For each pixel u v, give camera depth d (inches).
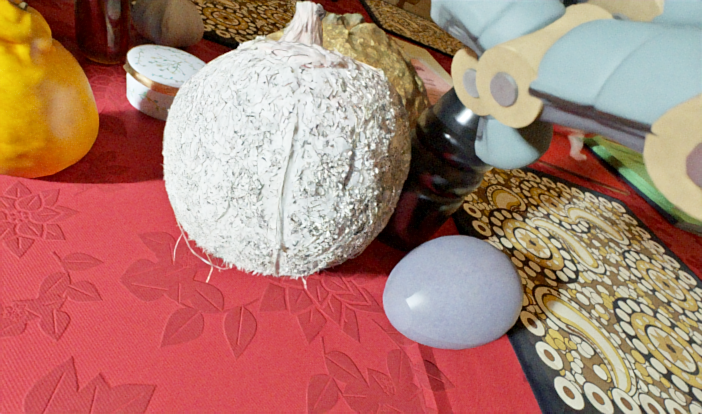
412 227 9.09
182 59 10.56
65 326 5.60
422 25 35.01
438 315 6.36
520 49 2.00
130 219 7.42
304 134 4.69
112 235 7.01
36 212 6.79
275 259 5.50
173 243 7.37
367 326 7.61
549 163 18.90
